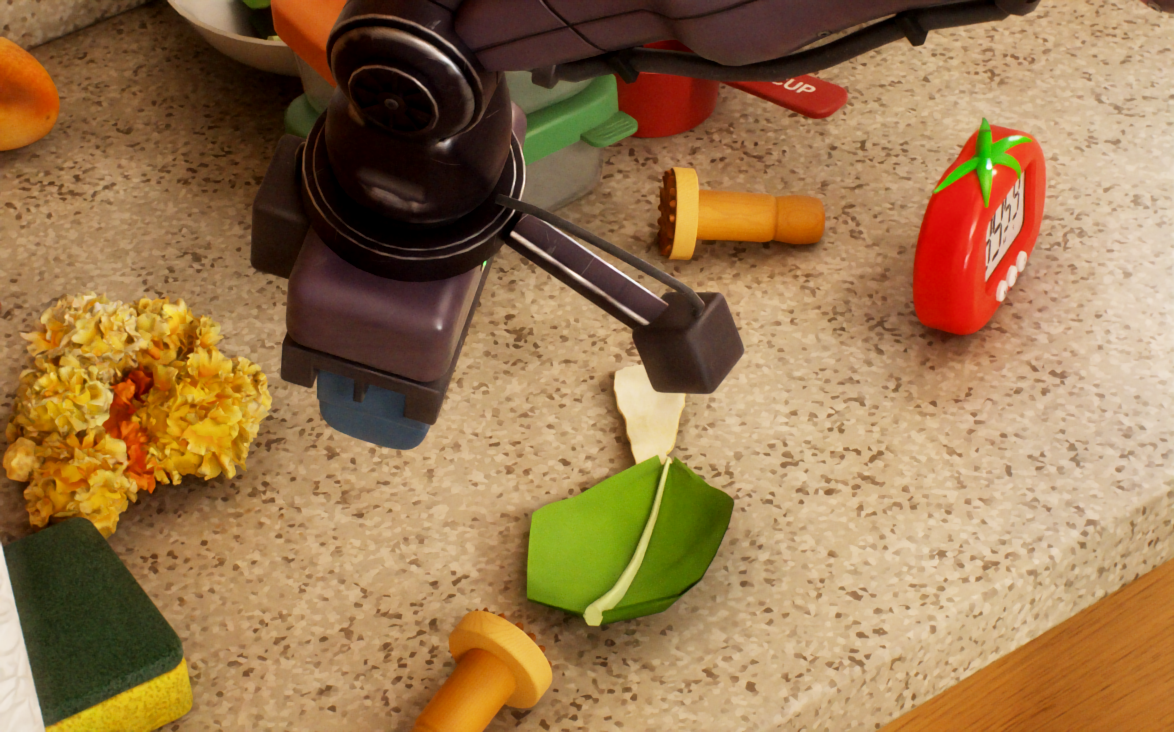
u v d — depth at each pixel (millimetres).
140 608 1072
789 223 1269
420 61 812
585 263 890
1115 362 1197
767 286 1260
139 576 1136
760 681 1060
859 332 1227
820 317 1238
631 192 1327
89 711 1042
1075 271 1250
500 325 1252
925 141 1342
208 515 1163
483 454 1181
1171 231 1269
